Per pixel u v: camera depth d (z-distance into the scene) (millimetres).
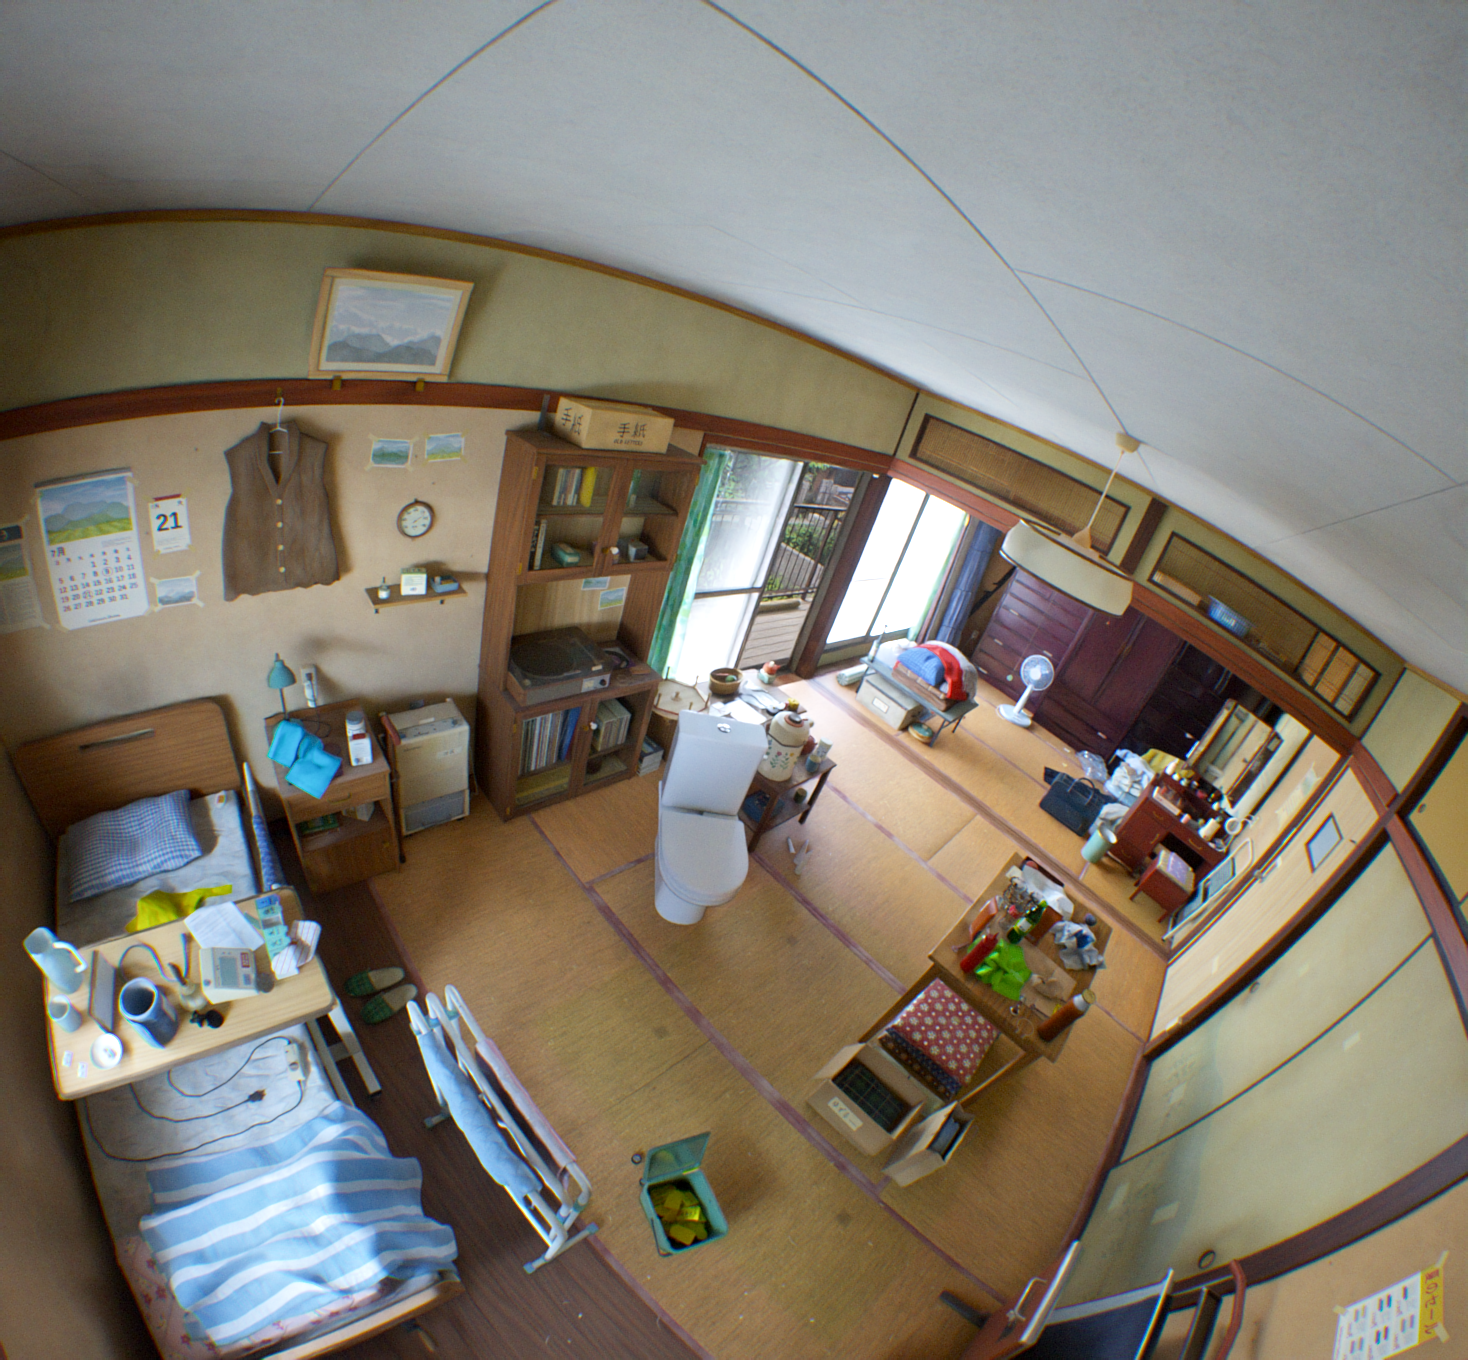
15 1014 648
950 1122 1690
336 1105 1110
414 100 383
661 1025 2062
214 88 240
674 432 2534
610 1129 1653
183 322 980
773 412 2867
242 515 1407
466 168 678
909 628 6097
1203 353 505
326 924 1893
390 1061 1575
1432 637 947
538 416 2041
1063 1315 933
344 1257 730
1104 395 1078
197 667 1559
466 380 1758
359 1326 584
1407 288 149
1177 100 151
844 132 371
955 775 4247
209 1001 920
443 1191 1281
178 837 1433
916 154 372
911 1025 2158
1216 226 249
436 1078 1074
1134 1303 757
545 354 1898
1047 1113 2026
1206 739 3431
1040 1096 2103
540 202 908
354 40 229
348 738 1824
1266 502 1101
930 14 172
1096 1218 1505
